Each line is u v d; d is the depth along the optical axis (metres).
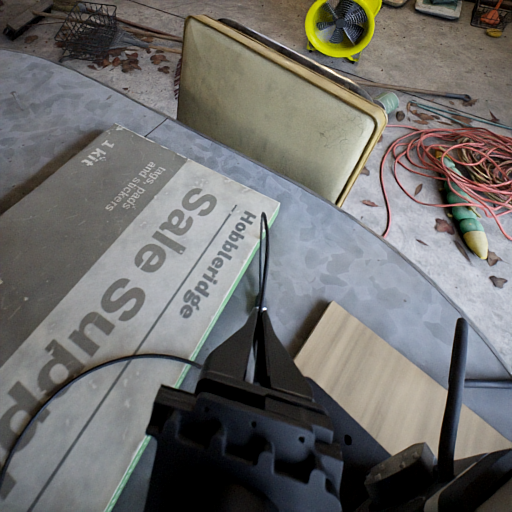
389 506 0.169
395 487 0.170
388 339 0.337
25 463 0.250
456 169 1.420
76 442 0.258
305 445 0.138
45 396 0.276
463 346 0.208
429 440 0.279
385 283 0.377
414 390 0.302
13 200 0.443
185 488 0.137
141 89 1.851
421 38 2.322
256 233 0.385
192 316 0.321
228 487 0.132
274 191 0.464
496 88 1.927
